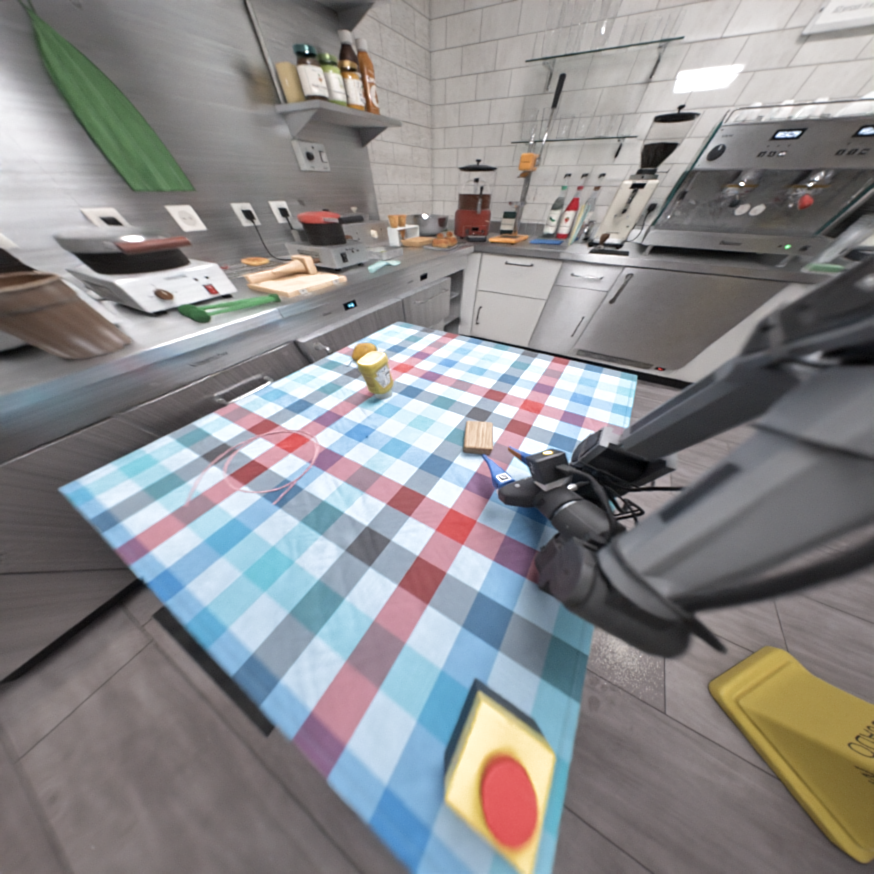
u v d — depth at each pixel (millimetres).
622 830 544
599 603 164
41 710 663
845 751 505
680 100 1129
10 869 510
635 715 663
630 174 1364
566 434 513
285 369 848
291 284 809
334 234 927
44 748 619
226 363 686
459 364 712
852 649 760
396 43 1175
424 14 1213
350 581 321
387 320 1124
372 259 1167
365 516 384
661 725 651
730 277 1133
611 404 585
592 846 531
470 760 194
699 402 195
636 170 1344
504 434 512
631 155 1311
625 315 1446
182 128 795
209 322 626
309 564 335
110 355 504
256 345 729
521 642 279
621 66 1124
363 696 249
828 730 544
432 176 1757
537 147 1432
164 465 451
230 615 295
